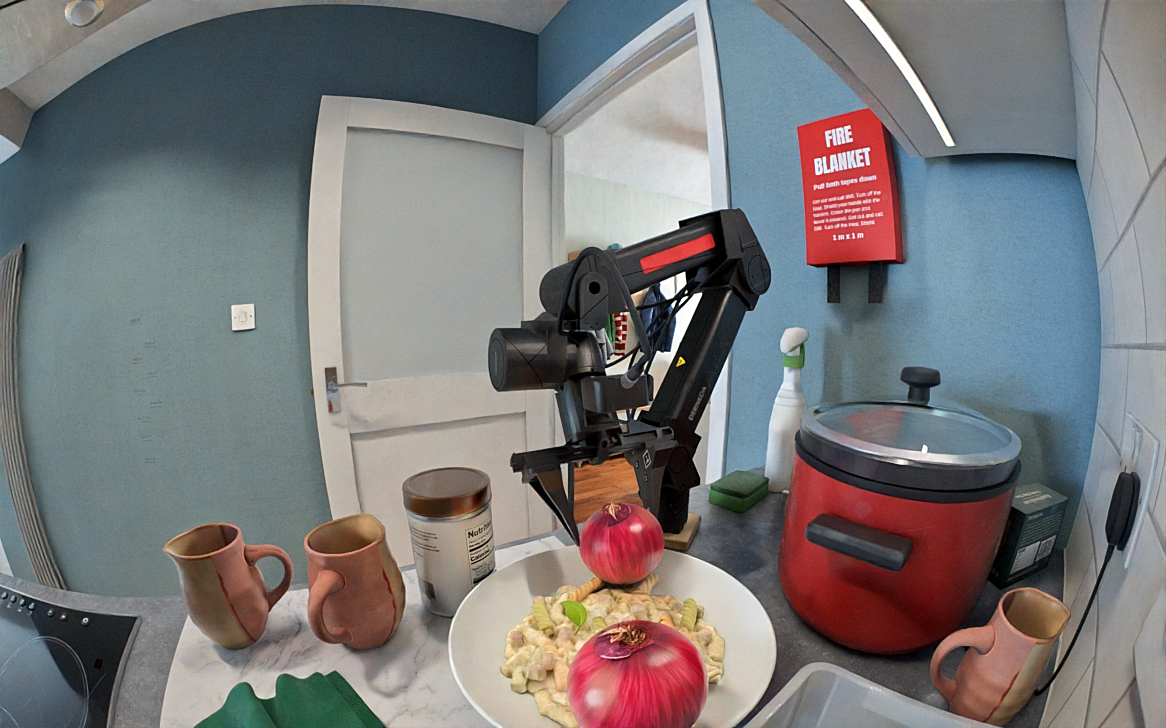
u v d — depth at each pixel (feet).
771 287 2.535
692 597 1.138
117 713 0.331
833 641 0.905
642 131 8.406
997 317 1.325
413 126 4.030
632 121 7.928
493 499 5.353
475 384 4.966
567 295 1.176
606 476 10.778
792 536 1.109
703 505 1.997
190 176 3.068
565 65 4.383
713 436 3.072
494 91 4.790
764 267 1.634
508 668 0.856
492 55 4.657
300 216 3.911
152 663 0.624
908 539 0.736
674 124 7.951
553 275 1.338
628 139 8.875
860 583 0.838
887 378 1.915
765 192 2.447
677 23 2.722
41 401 2.070
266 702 0.686
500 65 4.747
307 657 0.896
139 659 0.603
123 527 3.016
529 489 5.591
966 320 1.482
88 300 2.514
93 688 0.316
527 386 1.285
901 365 1.835
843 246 1.922
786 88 2.106
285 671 0.821
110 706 0.321
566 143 9.147
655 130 8.318
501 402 5.193
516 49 4.805
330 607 0.886
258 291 3.806
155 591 3.257
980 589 0.745
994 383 1.376
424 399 4.634
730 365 2.906
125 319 2.910
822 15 0.711
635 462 1.420
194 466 3.598
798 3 0.693
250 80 3.143
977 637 0.505
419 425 4.682
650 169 10.819
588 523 1.198
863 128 1.645
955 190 1.387
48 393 2.170
